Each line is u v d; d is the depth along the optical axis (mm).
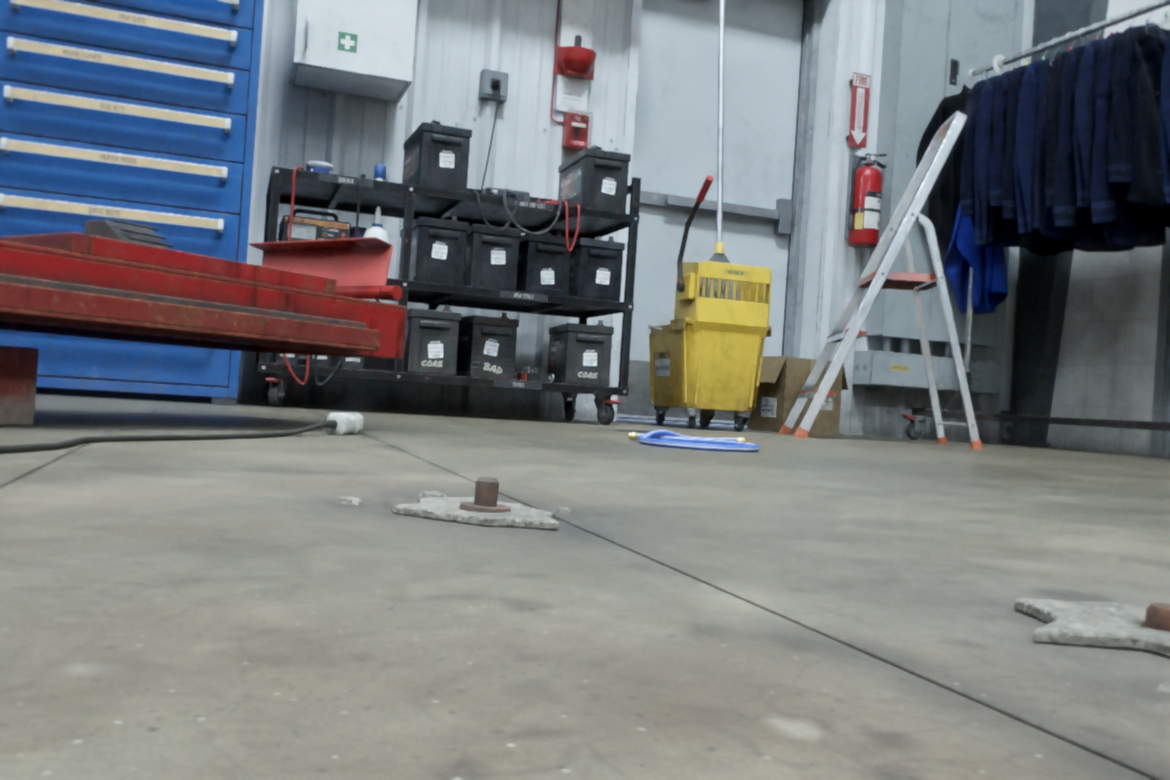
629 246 3537
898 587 550
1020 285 5037
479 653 355
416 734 268
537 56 4191
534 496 915
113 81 2959
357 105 3945
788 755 271
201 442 1342
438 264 3312
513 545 612
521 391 4191
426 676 323
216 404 3056
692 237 4674
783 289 4845
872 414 4793
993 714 321
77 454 1042
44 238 1504
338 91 3878
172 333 1603
